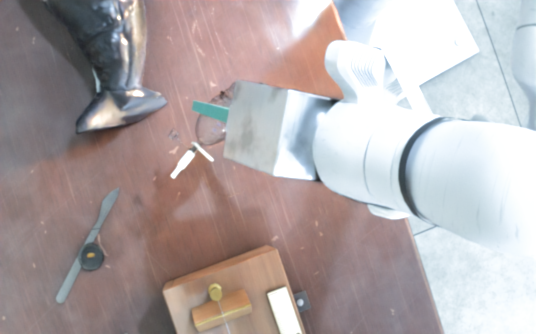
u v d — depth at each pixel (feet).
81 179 2.545
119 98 2.472
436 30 5.757
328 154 1.571
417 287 2.674
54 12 2.412
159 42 2.613
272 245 2.616
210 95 2.624
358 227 2.660
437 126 1.354
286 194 2.635
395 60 1.604
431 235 5.678
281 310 2.250
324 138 1.584
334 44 1.550
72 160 2.546
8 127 2.523
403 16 5.729
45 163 2.532
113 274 2.537
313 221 2.641
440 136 1.317
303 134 1.638
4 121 2.523
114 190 2.552
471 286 5.693
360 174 1.501
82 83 2.568
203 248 2.584
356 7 5.194
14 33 2.548
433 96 5.757
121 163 2.567
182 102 2.609
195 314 2.176
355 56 1.533
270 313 2.255
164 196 2.579
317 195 2.649
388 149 1.426
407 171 1.372
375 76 1.589
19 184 2.516
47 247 2.514
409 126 1.418
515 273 5.750
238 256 2.505
